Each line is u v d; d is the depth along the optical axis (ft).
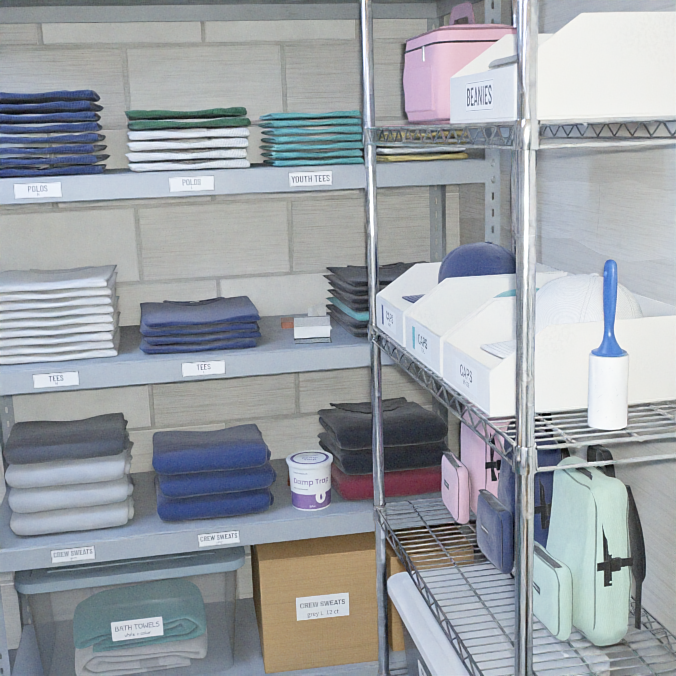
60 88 8.109
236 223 8.611
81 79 8.127
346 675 7.915
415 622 6.582
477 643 6.319
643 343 4.744
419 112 5.513
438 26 8.507
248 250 8.679
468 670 5.201
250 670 7.955
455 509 6.701
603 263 6.183
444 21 8.614
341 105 8.585
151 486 8.384
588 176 6.303
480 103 4.451
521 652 4.397
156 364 7.109
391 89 8.642
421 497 7.925
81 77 8.124
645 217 5.613
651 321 4.729
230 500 7.601
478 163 7.279
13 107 6.746
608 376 4.353
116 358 7.209
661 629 5.420
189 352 7.327
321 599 7.834
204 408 8.887
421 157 7.442
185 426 8.899
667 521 5.621
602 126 6.060
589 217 6.329
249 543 7.525
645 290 5.678
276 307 8.830
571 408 4.734
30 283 7.150
